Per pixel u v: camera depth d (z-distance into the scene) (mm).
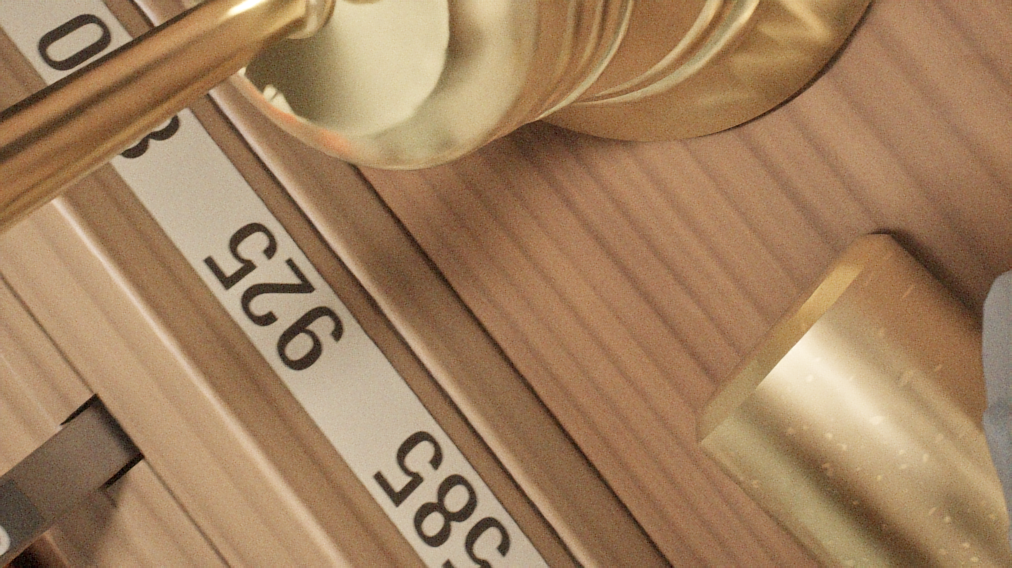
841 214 224
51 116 155
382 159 190
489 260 255
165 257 236
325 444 236
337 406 239
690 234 236
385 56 183
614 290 246
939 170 215
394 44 182
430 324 254
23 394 248
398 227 259
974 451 198
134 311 231
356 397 241
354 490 235
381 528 234
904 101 214
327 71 188
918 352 201
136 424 239
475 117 182
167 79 164
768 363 201
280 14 175
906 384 199
